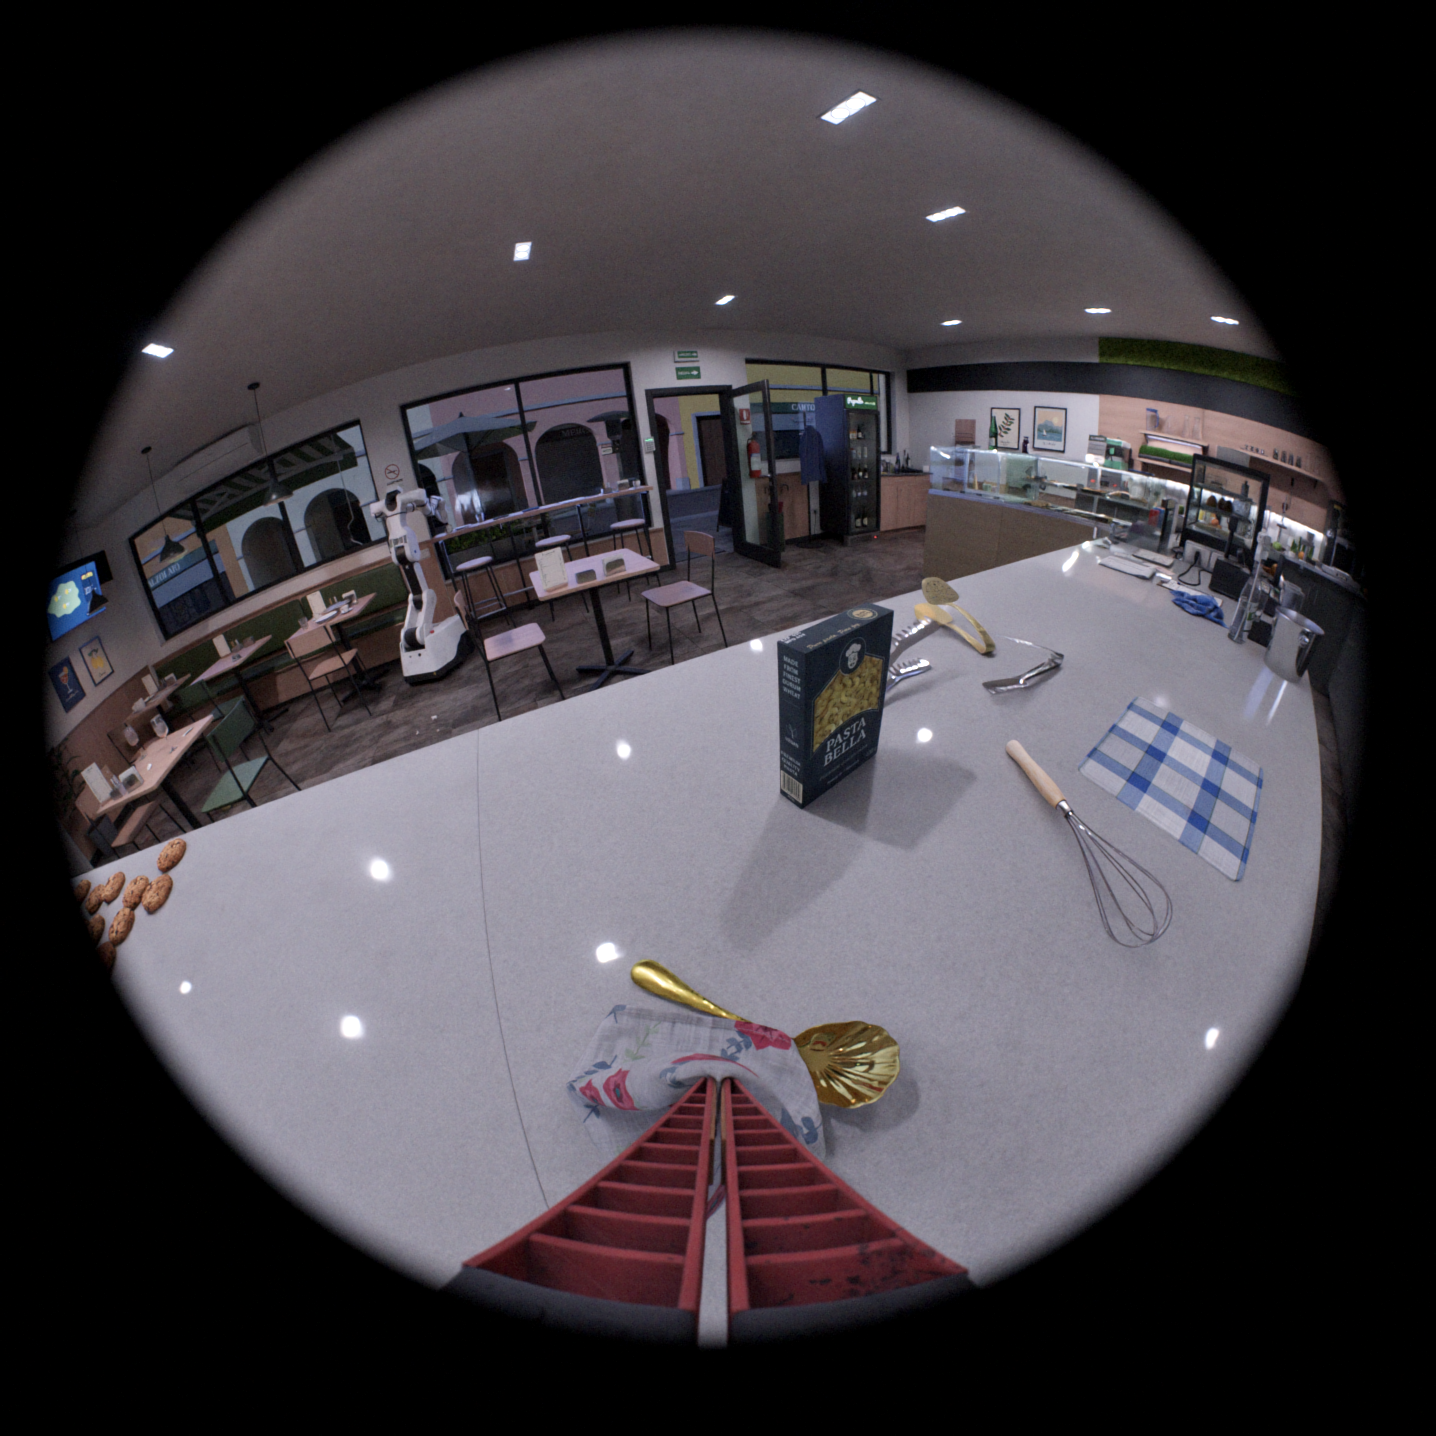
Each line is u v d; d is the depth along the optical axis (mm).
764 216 1573
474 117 508
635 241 1767
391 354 2434
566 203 1236
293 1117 147
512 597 4354
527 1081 226
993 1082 186
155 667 2472
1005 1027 217
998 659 661
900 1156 161
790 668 374
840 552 5036
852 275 2409
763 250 2026
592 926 349
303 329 1406
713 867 397
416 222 999
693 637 3275
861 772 483
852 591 3809
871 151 901
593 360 3604
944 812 411
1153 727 440
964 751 485
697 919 349
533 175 955
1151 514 1224
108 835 1287
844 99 589
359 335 1862
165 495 1994
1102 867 304
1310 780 248
